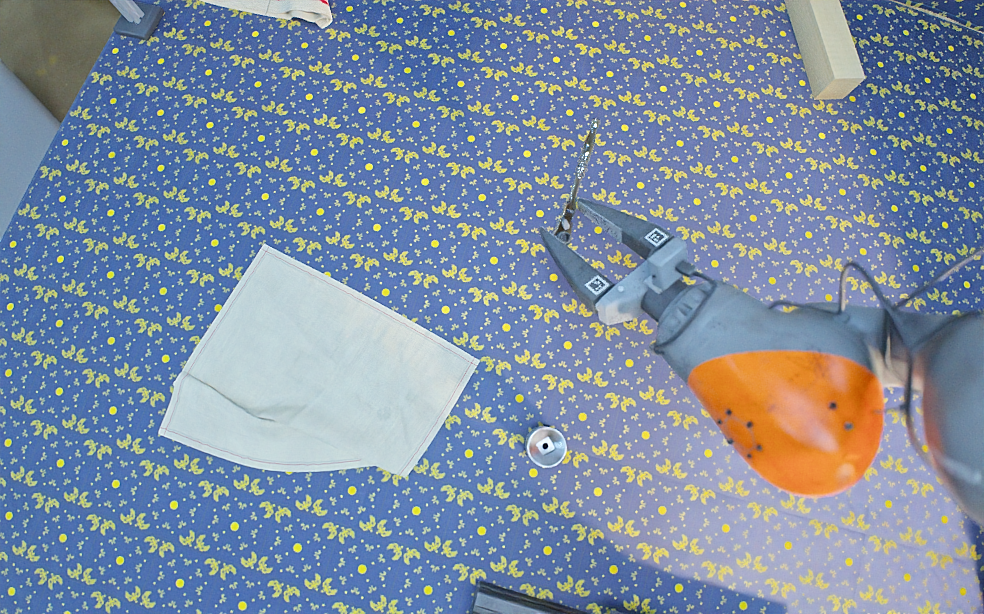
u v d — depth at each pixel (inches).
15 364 24.27
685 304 17.48
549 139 27.31
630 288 19.35
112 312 24.92
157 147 26.90
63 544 22.53
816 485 14.39
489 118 27.53
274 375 24.35
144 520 22.85
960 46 29.38
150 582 22.28
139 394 24.08
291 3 27.84
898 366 15.09
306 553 22.71
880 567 22.89
